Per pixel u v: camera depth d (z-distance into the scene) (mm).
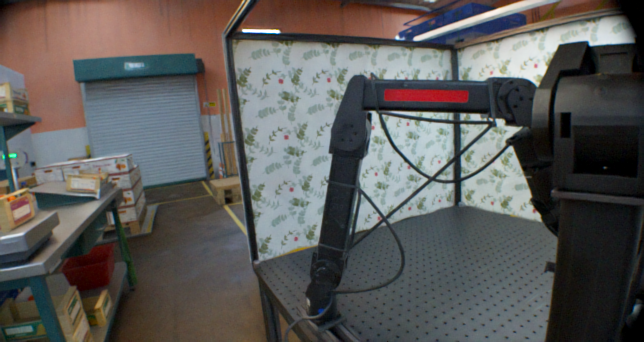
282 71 928
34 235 859
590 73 228
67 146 6380
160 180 7242
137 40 6714
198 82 7398
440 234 1034
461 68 1227
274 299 770
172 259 2835
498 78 419
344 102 479
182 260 2795
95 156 6588
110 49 6504
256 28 7942
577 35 827
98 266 1781
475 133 1231
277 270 886
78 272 1733
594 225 172
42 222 933
